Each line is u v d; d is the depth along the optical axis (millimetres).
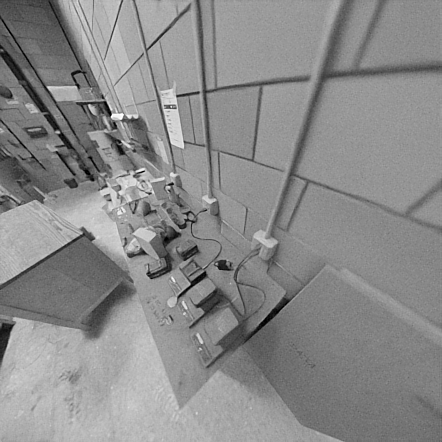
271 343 778
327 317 449
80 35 1604
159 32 499
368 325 356
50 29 2293
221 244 890
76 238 940
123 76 1072
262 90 335
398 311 309
